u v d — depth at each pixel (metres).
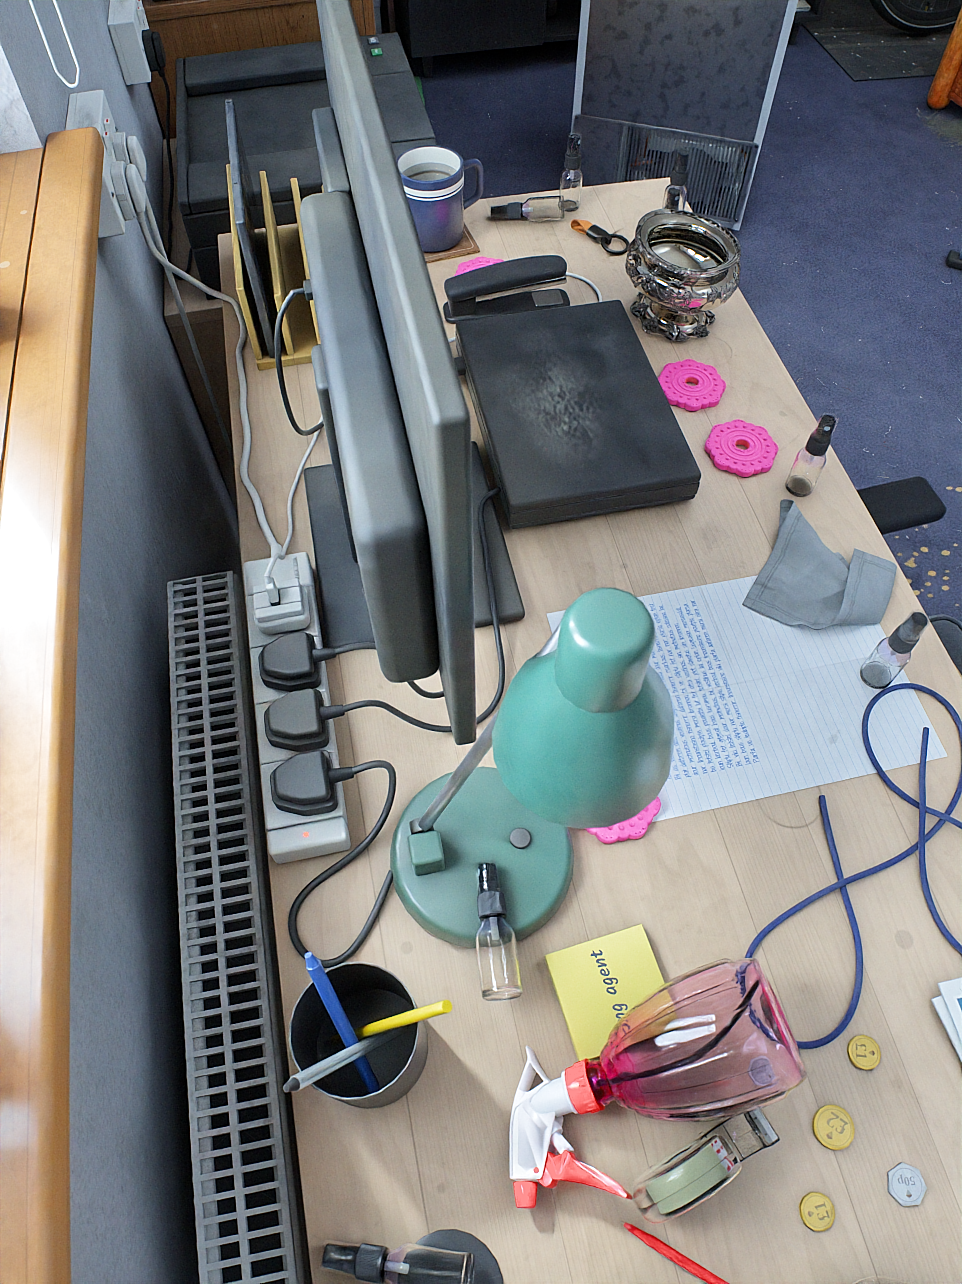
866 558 0.814
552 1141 0.555
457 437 0.352
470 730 0.588
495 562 0.812
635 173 2.246
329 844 0.659
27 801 0.450
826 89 2.737
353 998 0.622
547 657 0.449
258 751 0.727
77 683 0.650
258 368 0.962
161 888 0.761
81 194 0.740
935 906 0.656
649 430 0.858
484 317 1.002
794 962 0.636
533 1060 0.592
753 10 1.854
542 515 0.830
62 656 0.499
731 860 0.676
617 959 0.629
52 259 0.691
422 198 1.003
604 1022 0.606
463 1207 0.556
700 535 0.843
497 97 2.695
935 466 1.877
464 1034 0.612
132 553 0.868
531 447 0.846
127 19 1.172
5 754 0.464
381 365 0.532
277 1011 0.666
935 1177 0.561
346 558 0.815
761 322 2.123
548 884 0.647
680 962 0.637
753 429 0.904
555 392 0.886
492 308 1.007
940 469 1.872
